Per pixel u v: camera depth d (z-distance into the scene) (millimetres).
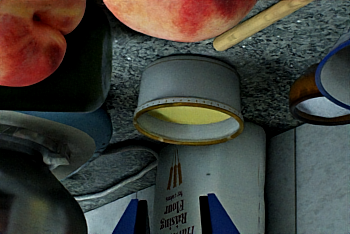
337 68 530
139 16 414
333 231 666
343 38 479
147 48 618
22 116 672
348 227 652
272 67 634
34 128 697
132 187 973
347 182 667
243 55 618
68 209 672
